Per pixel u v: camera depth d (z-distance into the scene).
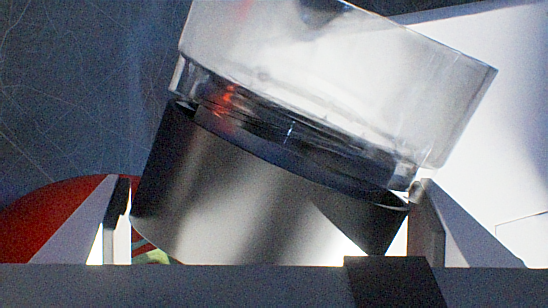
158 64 0.372
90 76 0.361
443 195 0.239
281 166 0.219
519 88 0.408
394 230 0.233
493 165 0.403
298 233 0.220
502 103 0.405
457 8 0.397
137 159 0.369
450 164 0.394
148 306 0.127
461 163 0.396
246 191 0.219
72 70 0.358
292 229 0.220
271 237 0.220
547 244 0.414
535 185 0.412
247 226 0.220
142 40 0.370
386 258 0.139
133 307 0.127
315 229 0.221
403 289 0.130
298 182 0.218
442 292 0.132
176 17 0.375
